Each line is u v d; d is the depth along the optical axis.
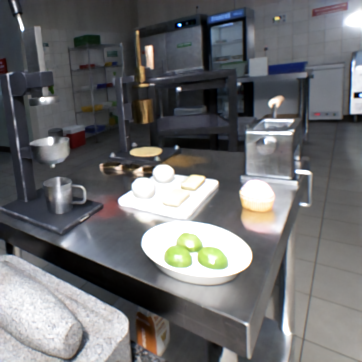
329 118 4.481
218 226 0.588
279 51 5.251
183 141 4.474
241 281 0.435
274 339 0.975
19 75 0.701
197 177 0.779
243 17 4.991
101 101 5.991
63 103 5.191
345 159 2.954
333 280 1.448
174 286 0.443
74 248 0.576
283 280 0.967
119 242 0.577
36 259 1.939
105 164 1.046
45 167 4.040
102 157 4.171
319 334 1.184
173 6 6.337
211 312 0.395
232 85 1.987
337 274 1.483
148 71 6.162
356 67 4.180
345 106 4.807
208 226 0.552
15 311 0.388
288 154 0.719
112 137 5.418
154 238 0.557
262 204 0.615
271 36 5.287
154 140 2.218
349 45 4.639
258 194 0.618
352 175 2.575
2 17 4.651
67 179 0.742
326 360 1.082
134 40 6.242
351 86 4.258
